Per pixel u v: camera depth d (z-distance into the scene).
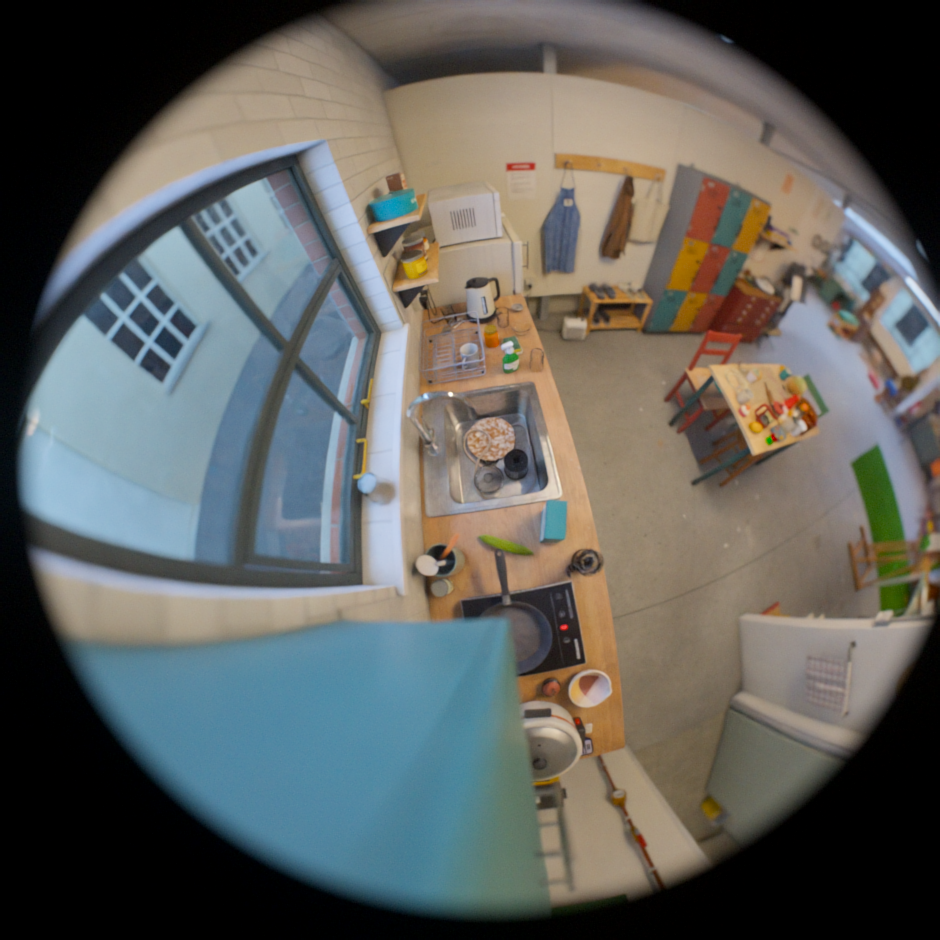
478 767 0.055
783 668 0.671
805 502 1.466
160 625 0.084
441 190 1.044
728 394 1.222
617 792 0.537
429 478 0.992
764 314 1.841
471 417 0.834
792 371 2.112
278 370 0.432
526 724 0.483
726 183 0.841
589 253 1.867
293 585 0.377
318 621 0.312
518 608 0.722
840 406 1.799
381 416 0.845
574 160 1.102
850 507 1.271
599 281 2.148
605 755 0.935
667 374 2.192
